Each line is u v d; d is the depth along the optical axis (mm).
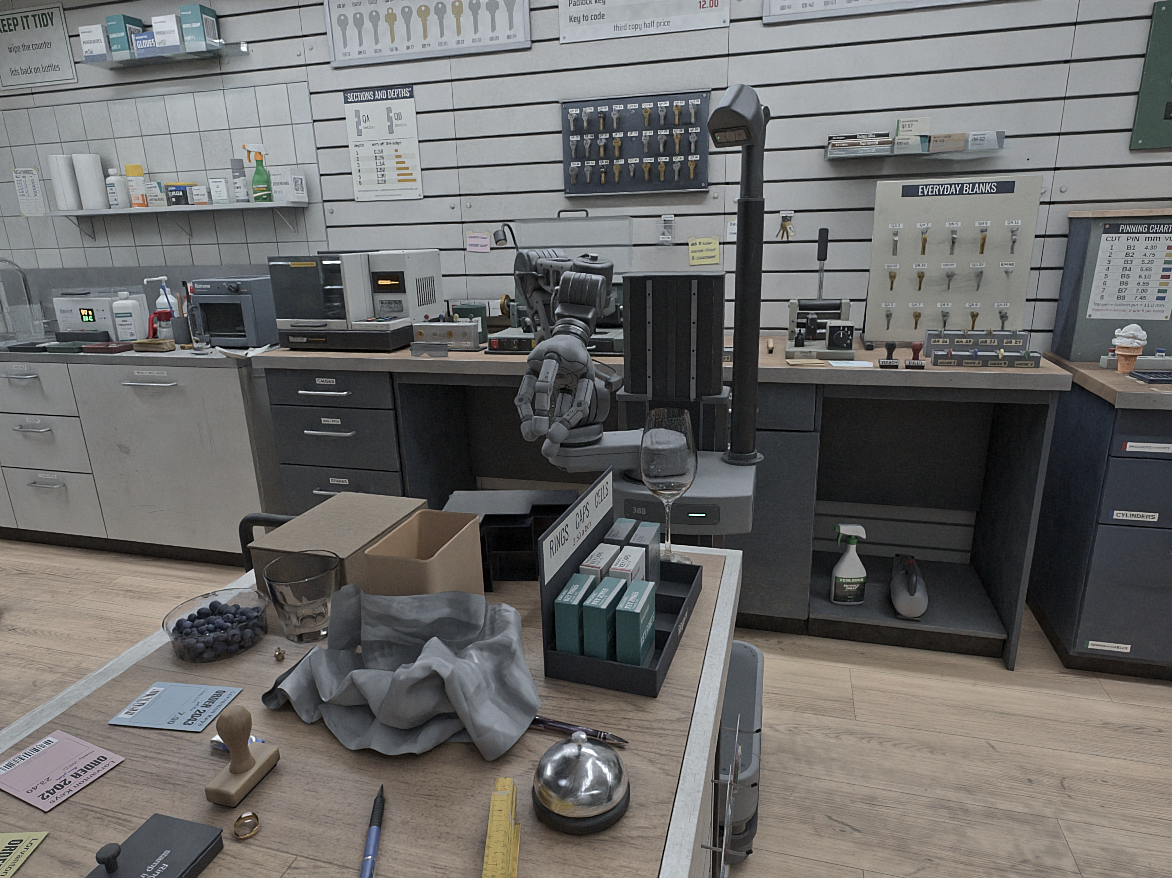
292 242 3004
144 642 881
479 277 2822
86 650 2370
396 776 652
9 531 3256
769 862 1510
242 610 885
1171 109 2081
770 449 2109
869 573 2514
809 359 2073
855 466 2582
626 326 1582
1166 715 1915
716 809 1228
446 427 2774
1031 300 2339
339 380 2445
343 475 2551
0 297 3525
